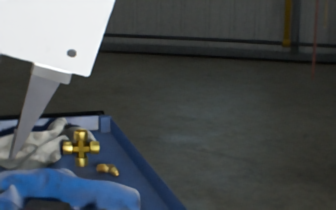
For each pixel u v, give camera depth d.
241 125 4.711
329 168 3.780
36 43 0.370
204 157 3.958
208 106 5.274
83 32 0.364
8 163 1.180
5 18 0.358
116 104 5.278
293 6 7.465
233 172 3.693
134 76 6.473
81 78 6.322
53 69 0.393
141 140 4.288
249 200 3.272
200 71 6.819
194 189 3.416
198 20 7.715
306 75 6.738
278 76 6.642
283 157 3.980
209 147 4.163
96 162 1.210
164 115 4.956
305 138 4.403
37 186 0.965
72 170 1.163
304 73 6.851
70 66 0.381
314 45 2.716
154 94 5.676
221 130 4.568
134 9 7.822
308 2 7.415
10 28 0.363
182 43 7.813
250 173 3.680
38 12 0.355
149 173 1.102
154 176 1.071
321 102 5.503
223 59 7.625
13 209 0.923
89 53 0.374
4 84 5.979
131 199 0.987
